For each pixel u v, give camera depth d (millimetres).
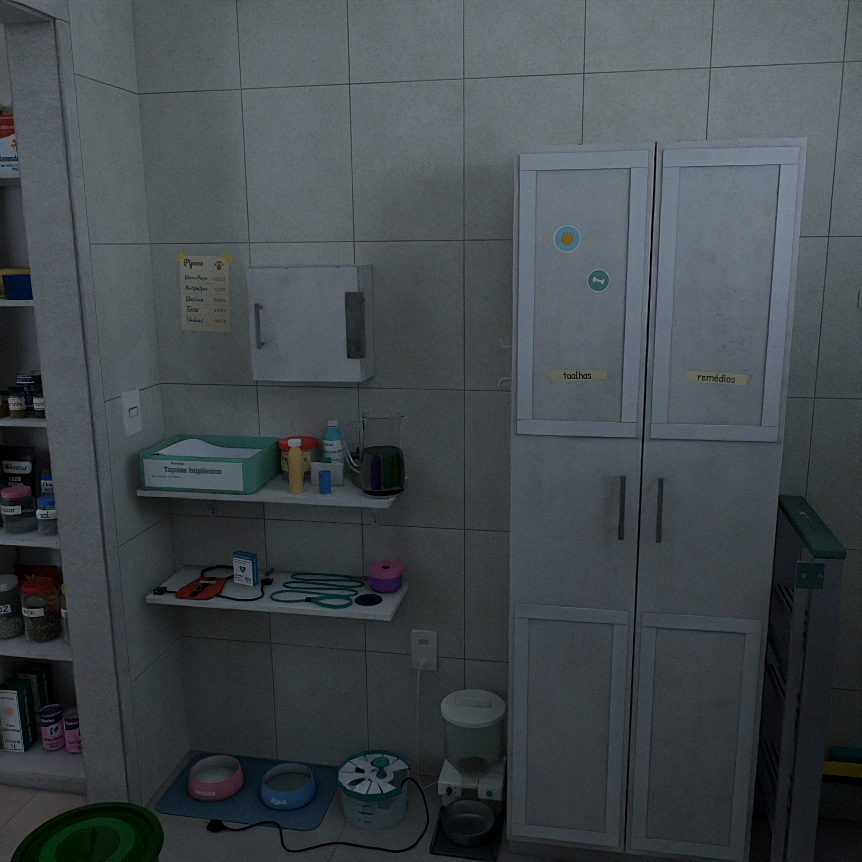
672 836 2123
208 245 2384
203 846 2317
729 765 2055
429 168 2227
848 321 2116
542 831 2185
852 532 2223
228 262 2383
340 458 2385
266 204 2329
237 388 2460
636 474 1947
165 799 2509
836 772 2247
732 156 1765
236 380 2455
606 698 2077
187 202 2369
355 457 2369
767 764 2254
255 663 2644
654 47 2066
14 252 2479
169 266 2419
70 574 2265
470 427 2355
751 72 2039
